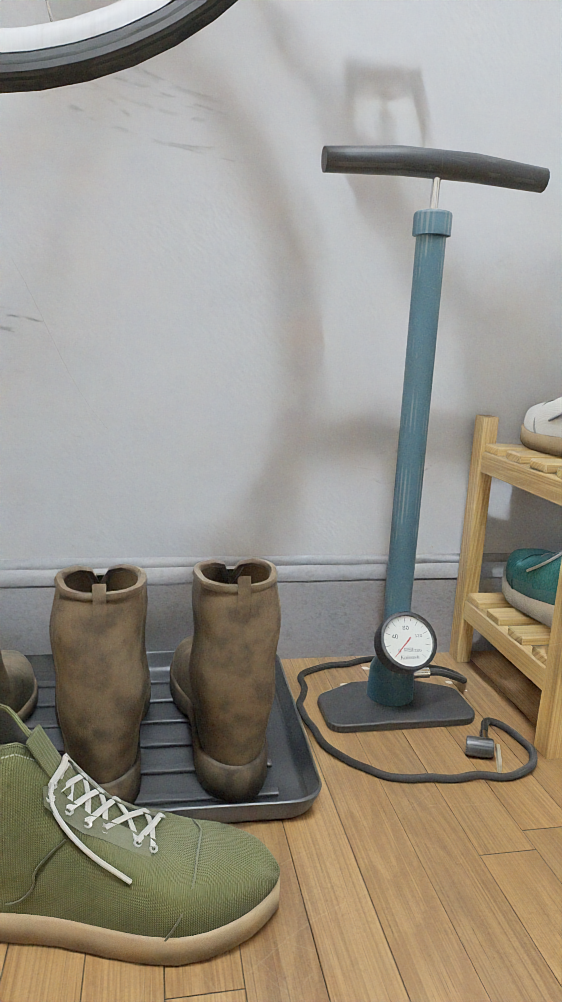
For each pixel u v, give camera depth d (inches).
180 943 19.67
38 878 19.88
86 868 19.71
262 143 33.15
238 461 36.71
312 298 35.36
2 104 30.80
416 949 20.90
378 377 37.00
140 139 32.15
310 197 34.15
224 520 37.36
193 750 28.84
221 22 31.60
